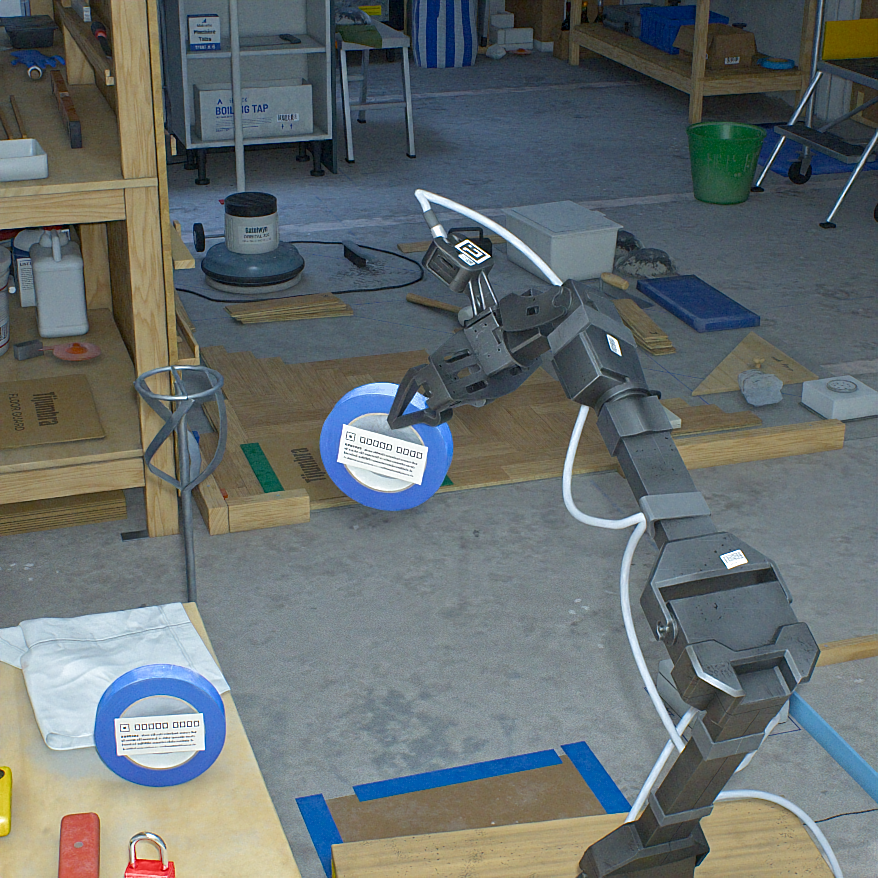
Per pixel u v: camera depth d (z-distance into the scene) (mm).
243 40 6624
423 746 2967
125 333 4300
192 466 2327
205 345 4855
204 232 5938
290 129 6617
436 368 1332
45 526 3741
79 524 3767
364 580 3539
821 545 3706
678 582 1160
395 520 3806
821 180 6683
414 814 2777
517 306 1342
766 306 5228
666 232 5982
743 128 6427
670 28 7992
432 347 4854
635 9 8615
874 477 4044
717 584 1181
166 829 1458
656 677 3187
